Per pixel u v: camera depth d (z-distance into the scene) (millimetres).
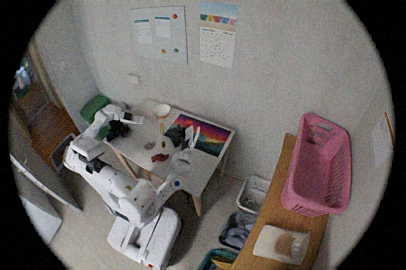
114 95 1985
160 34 1045
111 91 1956
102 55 1531
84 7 1106
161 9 893
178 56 1124
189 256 1349
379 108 504
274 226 681
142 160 1201
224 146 1267
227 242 1272
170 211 1314
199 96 1319
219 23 831
